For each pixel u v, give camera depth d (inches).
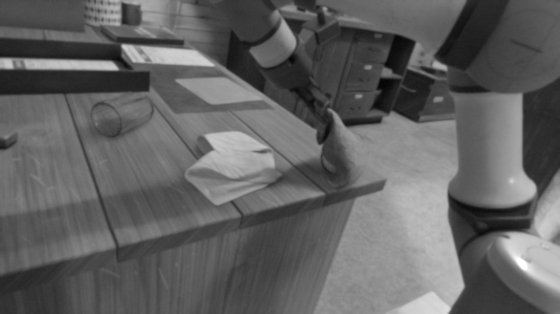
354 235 68.20
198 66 45.24
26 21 44.90
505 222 14.28
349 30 98.34
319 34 19.51
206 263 21.13
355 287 56.09
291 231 24.65
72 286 16.44
